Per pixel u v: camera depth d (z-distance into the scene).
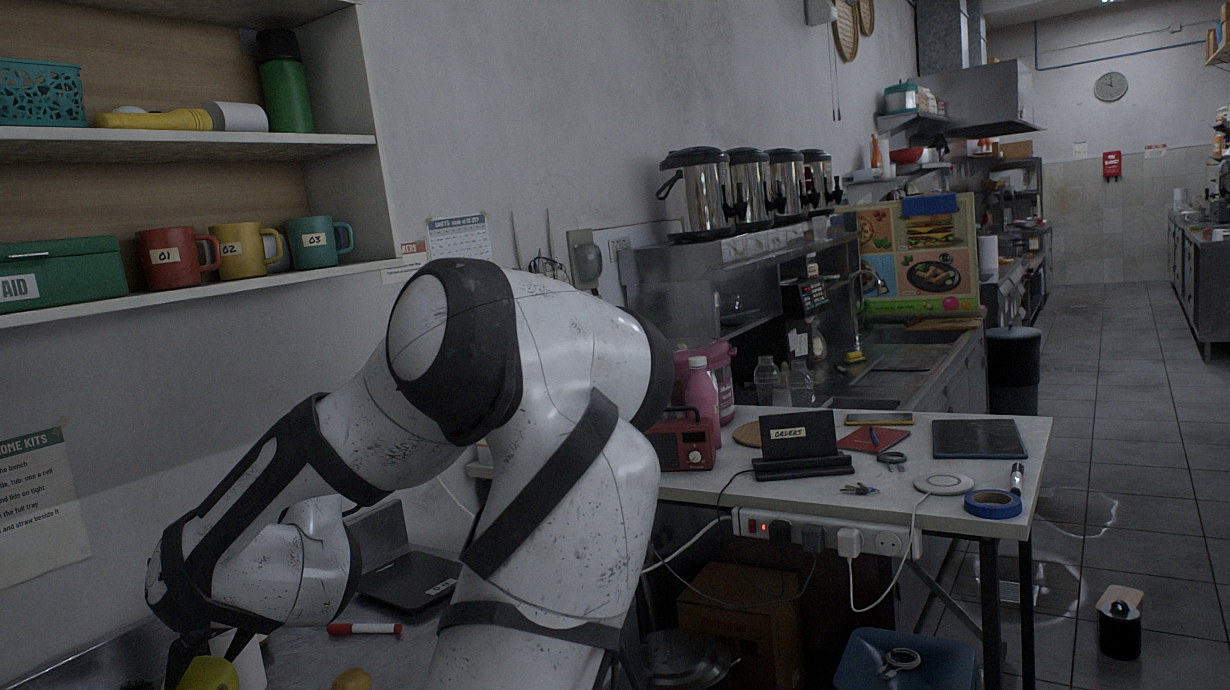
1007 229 8.400
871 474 1.487
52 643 1.155
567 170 2.251
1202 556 2.855
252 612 0.687
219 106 1.230
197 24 1.340
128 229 1.244
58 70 0.986
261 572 0.688
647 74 2.638
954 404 3.003
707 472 1.608
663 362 0.565
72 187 1.177
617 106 2.478
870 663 1.704
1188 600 2.588
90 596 1.199
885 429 1.722
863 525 1.330
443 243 1.833
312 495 0.628
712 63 3.063
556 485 0.442
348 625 1.315
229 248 1.213
